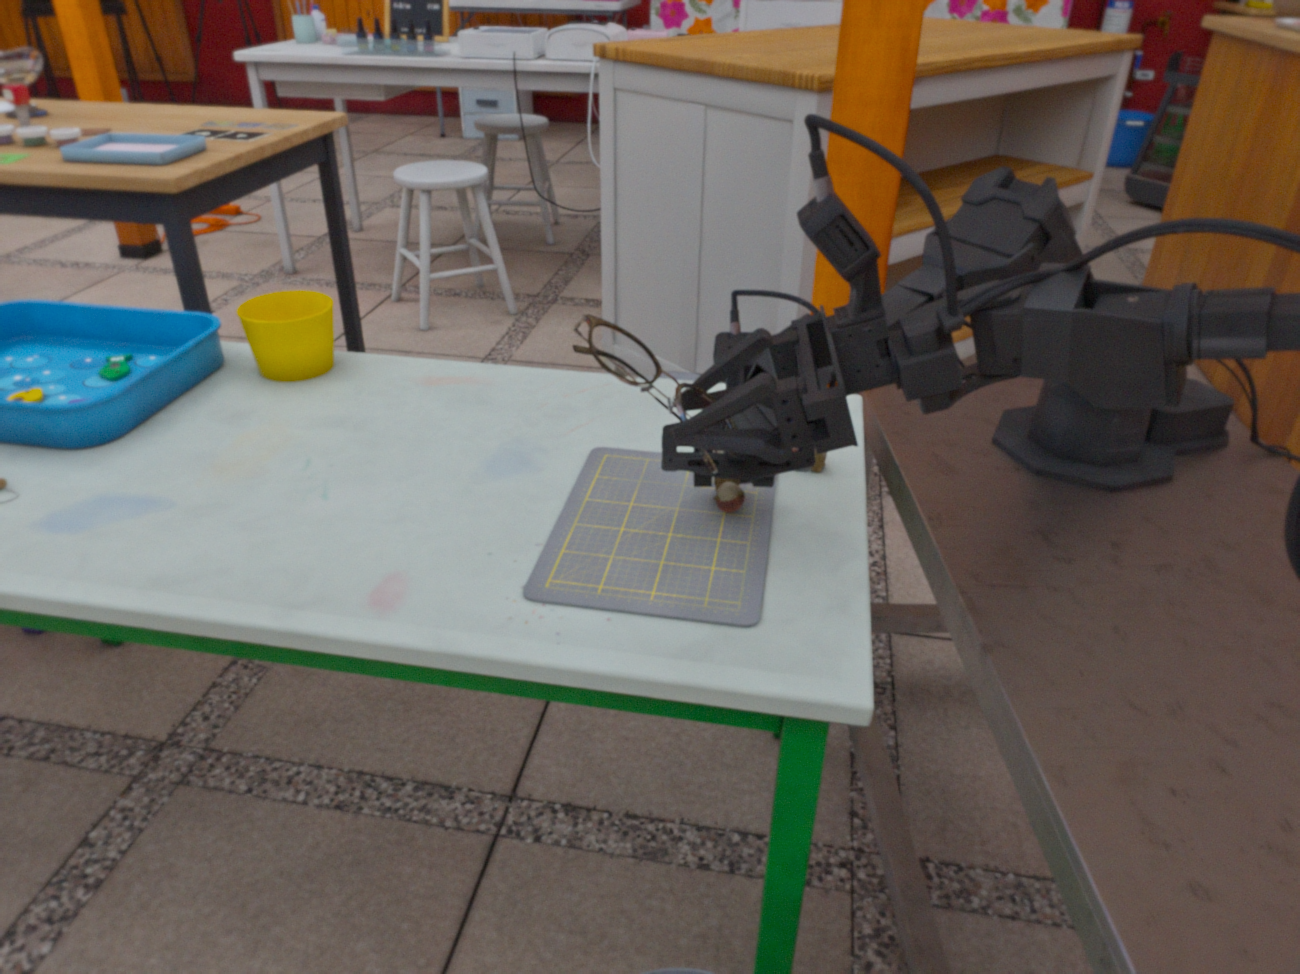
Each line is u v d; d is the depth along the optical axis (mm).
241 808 1382
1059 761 728
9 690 1588
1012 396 1298
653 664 801
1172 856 654
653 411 1218
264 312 1320
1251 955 591
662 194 2041
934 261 887
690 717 859
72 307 1362
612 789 1422
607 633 836
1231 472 1122
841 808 1396
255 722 1531
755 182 1833
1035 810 733
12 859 1302
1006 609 891
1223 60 2856
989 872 1305
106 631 943
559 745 1497
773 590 892
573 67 2916
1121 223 4214
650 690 794
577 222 4120
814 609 868
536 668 805
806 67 1706
